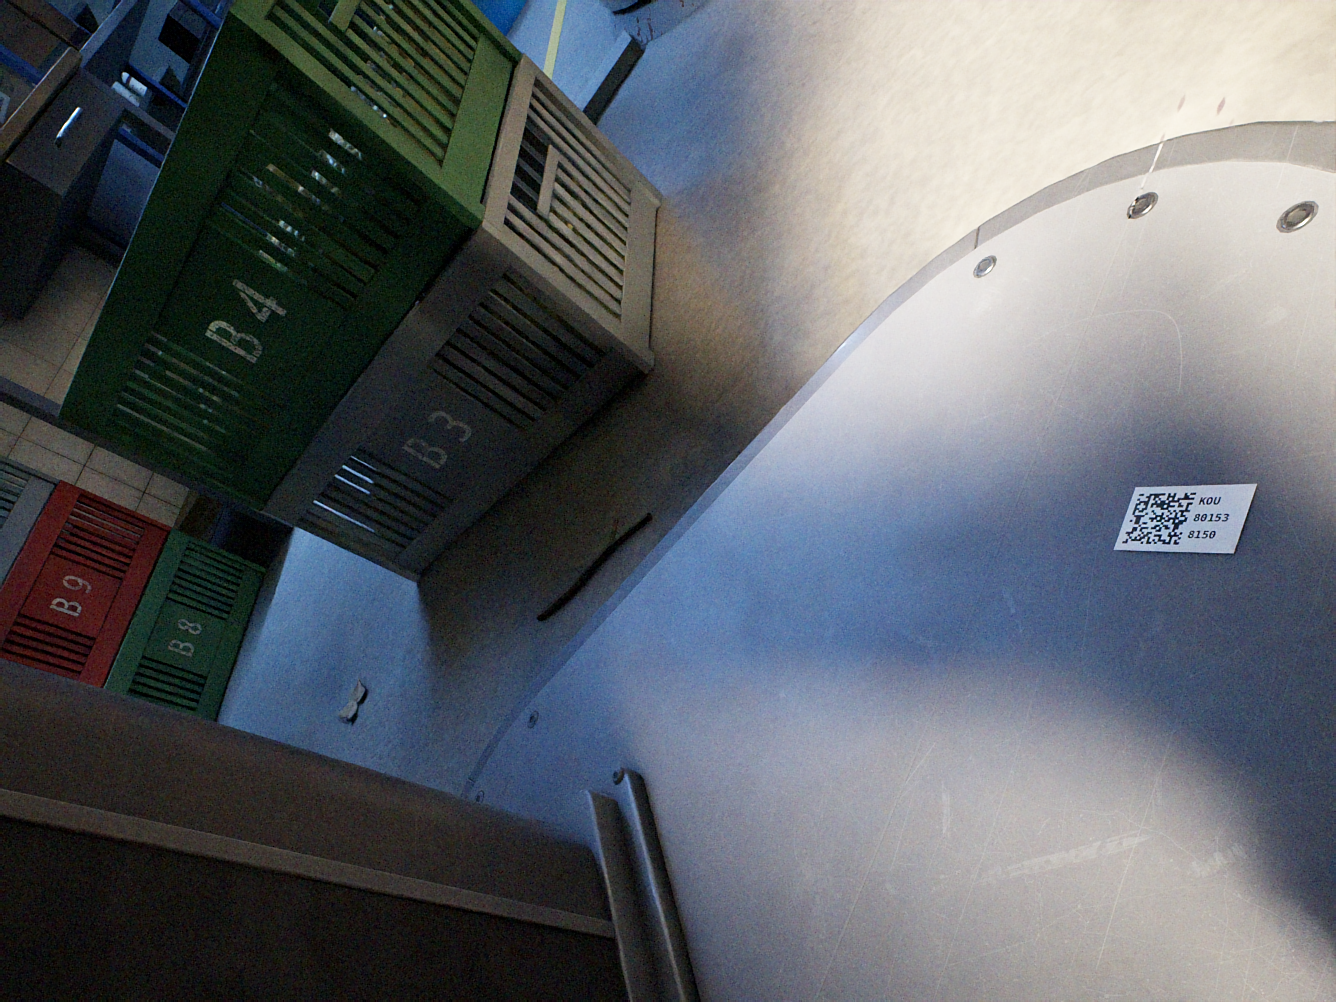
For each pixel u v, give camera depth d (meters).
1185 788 0.163
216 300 0.891
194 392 0.992
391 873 0.198
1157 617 0.180
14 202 2.067
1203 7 0.577
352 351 0.957
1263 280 0.190
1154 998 0.154
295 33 0.733
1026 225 0.253
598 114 1.580
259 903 0.169
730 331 0.891
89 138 2.171
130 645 1.954
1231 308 0.194
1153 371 0.202
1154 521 0.188
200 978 0.151
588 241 1.027
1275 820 0.150
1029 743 0.191
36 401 1.851
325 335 0.936
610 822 0.272
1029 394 0.228
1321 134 0.194
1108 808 0.173
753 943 0.227
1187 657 0.172
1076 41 0.660
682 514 0.823
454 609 1.166
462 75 0.945
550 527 1.035
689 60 1.317
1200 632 0.172
